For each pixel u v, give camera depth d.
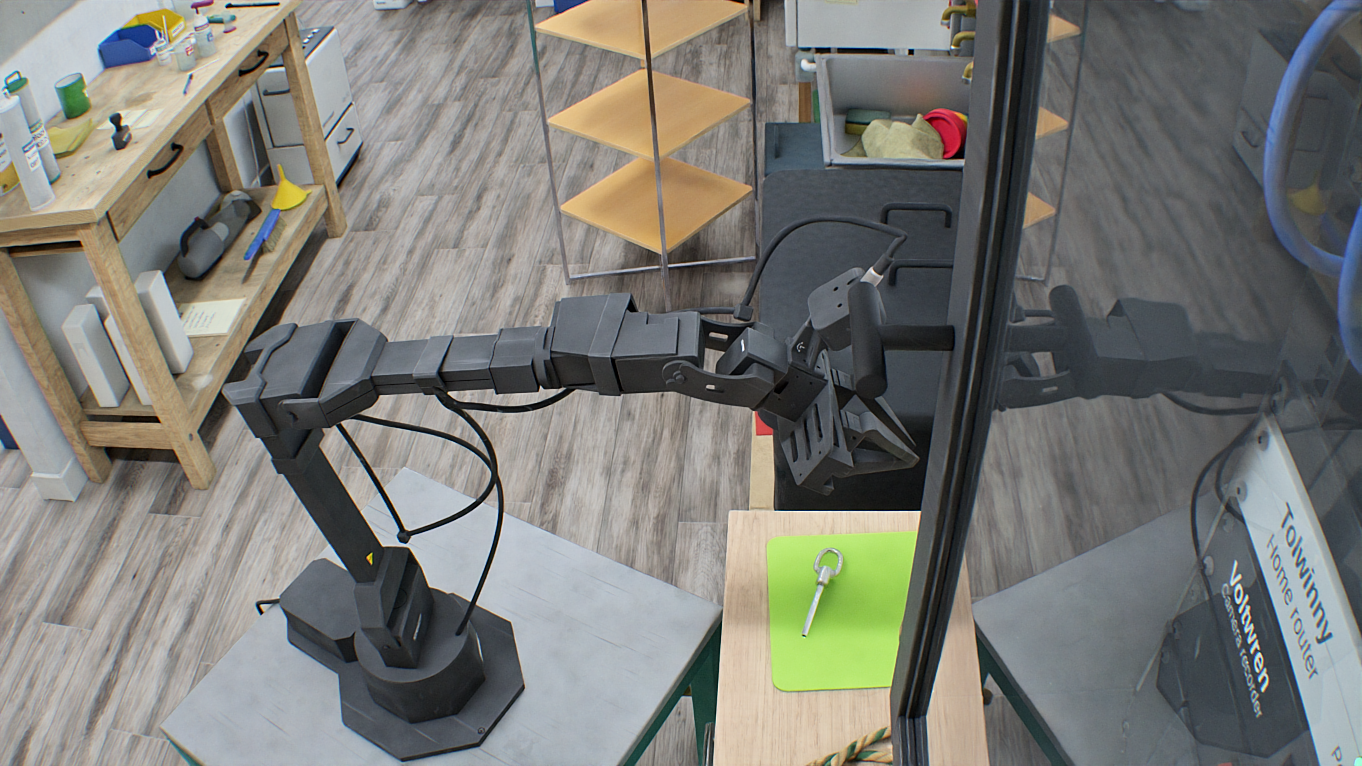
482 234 3.237
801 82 3.279
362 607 0.943
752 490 1.799
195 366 2.489
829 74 2.159
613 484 2.405
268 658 1.102
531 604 1.155
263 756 1.004
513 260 3.115
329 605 1.093
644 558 2.236
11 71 2.072
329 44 3.339
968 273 0.353
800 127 2.612
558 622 1.134
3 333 2.129
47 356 2.226
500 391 0.766
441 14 4.801
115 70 2.450
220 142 3.069
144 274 2.345
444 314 2.932
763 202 1.642
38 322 2.185
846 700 0.996
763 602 1.094
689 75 4.039
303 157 3.388
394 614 0.976
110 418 2.599
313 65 3.227
